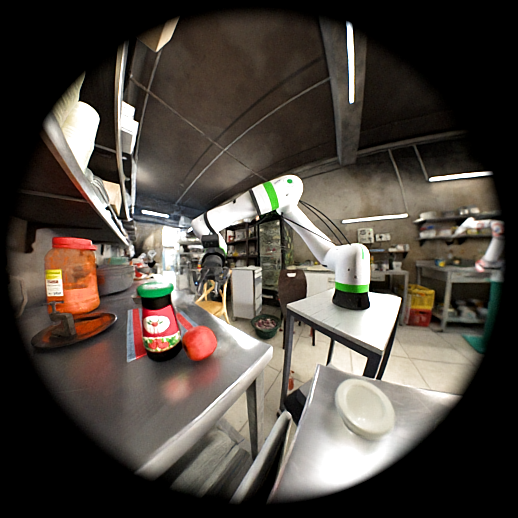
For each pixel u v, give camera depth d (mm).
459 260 678
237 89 890
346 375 121
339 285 390
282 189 393
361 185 1667
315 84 770
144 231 4656
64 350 86
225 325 301
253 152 2056
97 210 210
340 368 697
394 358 600
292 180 383
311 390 112
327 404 87
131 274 529
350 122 970
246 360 179
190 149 1800
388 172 1336
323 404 89
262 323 1402
